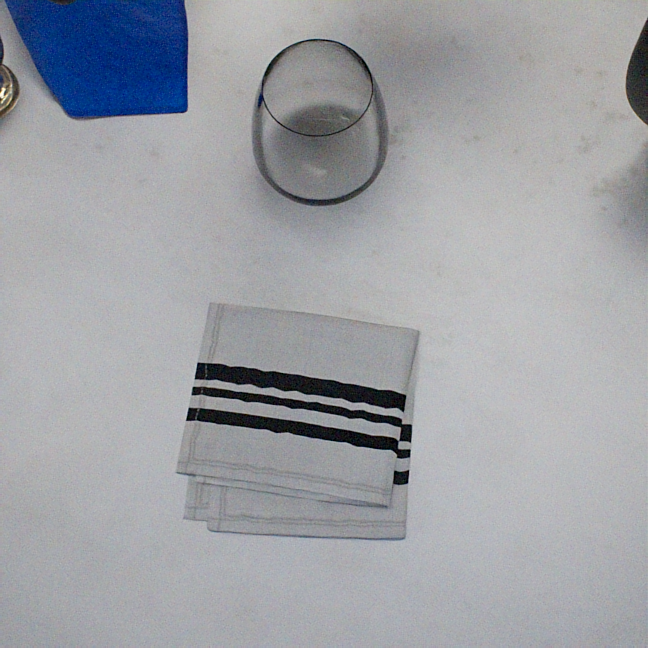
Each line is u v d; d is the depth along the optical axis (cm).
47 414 113.7
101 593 109.3
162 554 110.1
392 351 113.9
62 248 117.9
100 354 115.1
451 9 124.0
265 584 109.3
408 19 123.7
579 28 123.2
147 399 113.9
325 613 108.5
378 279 116.6
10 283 117.1
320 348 114.3
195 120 121.2
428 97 121.5
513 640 107.7
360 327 114.3
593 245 117.1
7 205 119.2
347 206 118.6
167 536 110.5
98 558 110.1
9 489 111.9
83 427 113.3
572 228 117.6
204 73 122.5
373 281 116.5
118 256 117.6
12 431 113.3
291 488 111.2
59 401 114.0
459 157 119.7
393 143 120.2
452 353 114.6
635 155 119.5
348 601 108.8
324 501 110.9
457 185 119.0
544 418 112.8
